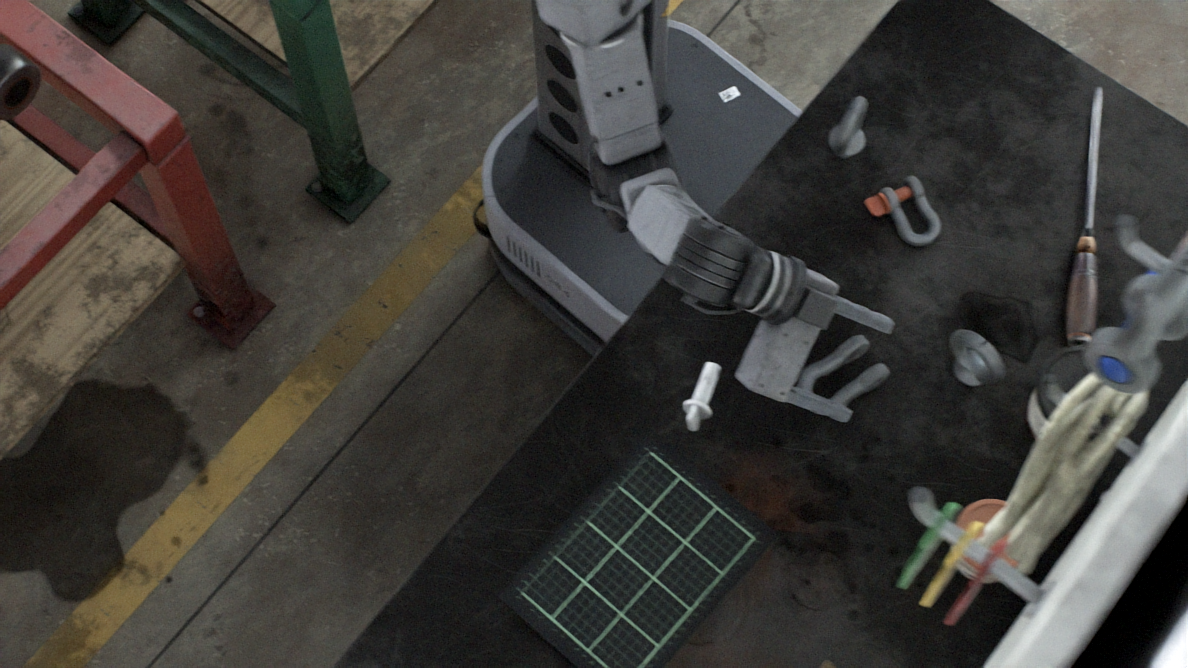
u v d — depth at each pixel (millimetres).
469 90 3133
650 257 2721
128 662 2756
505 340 2955
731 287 1830
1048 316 2038
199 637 2770
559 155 2779
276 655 2760
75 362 2705
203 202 2624
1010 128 2129
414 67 3150
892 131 2127
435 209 3046
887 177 2104
